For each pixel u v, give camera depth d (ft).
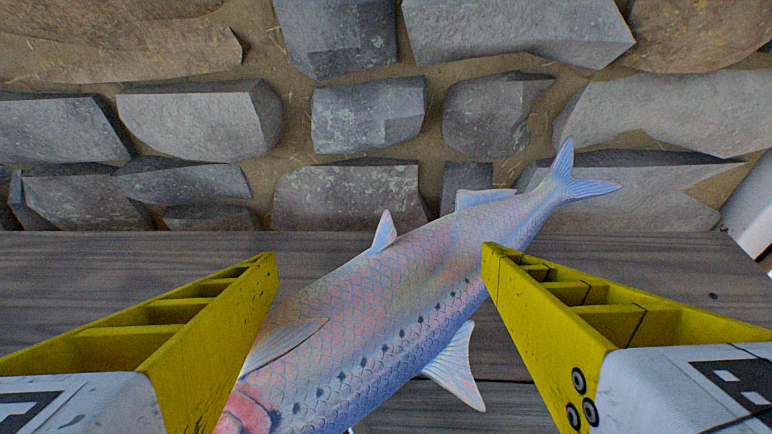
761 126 1.455
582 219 2.015
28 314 1.454
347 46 1.301
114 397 0.184
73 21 1.375
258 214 2.160
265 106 1.558
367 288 0.406
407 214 1.918
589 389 0.220
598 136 1.649
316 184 1.876
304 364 0.361
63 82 1.589
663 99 1.488
